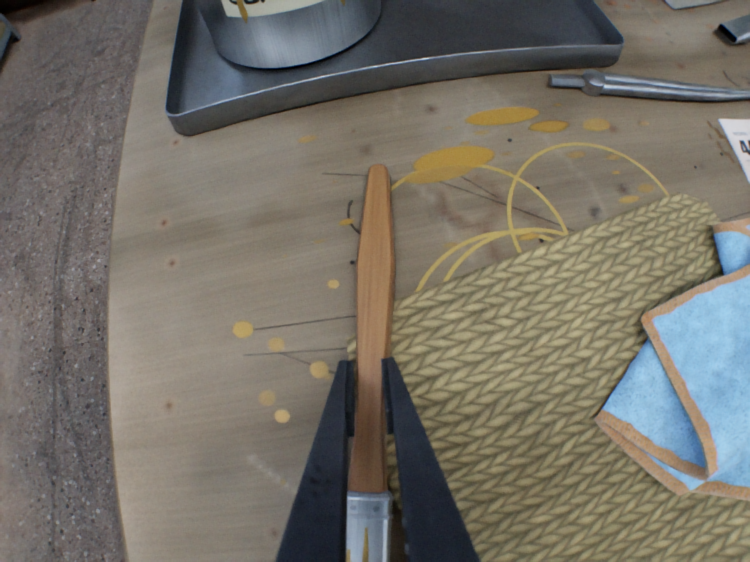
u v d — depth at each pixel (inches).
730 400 4.95
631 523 5.59
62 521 37.41
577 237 7.36
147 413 7.02
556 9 9.91
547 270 7.19
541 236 7.60
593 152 8.20
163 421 6.96
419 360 6.84
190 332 7.50
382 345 6.60
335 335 7.28
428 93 9.01
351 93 8.94
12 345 45.37
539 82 8.97
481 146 8.40
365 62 9.41
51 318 46.17
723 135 8.21
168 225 8.34
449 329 6.98
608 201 7.77
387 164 8.40
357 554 5.45
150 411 7.03
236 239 8.08
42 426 41.39
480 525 5.88
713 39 9.43
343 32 9.00
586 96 8.77
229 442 6.77
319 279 7.65
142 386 7.20
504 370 6.67
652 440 5.70
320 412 6.85
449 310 7.09
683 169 7.94
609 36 8.96
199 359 7.31
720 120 8.32
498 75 9.10
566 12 9.85
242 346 7.33
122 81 60.46
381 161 8.43
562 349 6.70
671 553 5.32
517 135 8.45
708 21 9.71
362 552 5.45
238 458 6.67
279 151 8.73
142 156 9.10
